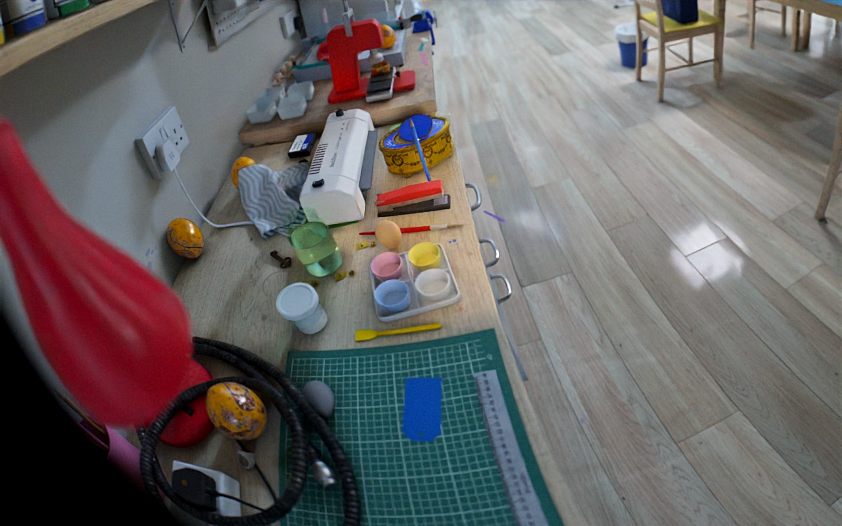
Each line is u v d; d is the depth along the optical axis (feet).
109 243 0.281
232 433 0.489
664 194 5.488
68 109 0.823
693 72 9.372
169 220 1.400
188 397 0.533
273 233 1.770
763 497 1.372
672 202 5.301
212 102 2.374
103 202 0.891
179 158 1.600
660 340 3.203
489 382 1.104
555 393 2.673
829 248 3.937
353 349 1.160
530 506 0.601
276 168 2.446
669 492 1.599
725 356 2.891
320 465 0.554
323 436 0.668
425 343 1.261
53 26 0.525
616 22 13.587
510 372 1.165
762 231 4.483
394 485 0.597
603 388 2.713
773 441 1.883
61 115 0.761
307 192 1.862
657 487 1.661
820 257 3.844
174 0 2.050
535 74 10.059
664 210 5.162
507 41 12.643
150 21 1.717
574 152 6.740
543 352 3.146
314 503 0.406
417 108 3.282
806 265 3.788
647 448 2.052
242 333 1.054
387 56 4.026
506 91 9.234
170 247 1.272
